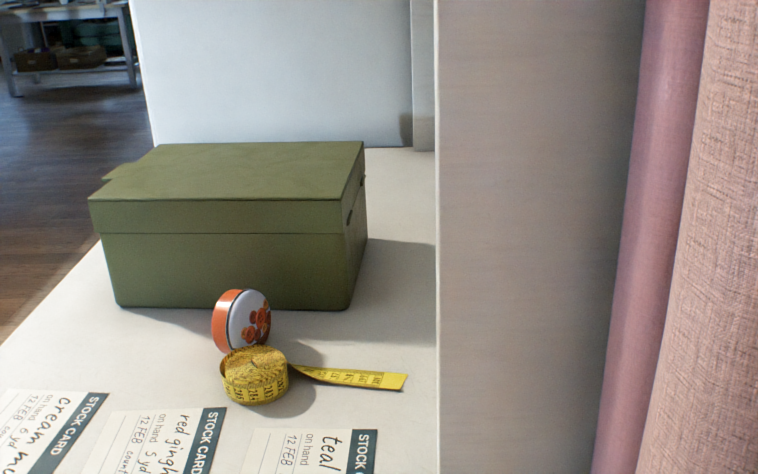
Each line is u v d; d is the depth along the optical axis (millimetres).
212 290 536
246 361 444
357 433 404
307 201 496
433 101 883
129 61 5820
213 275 530
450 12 232
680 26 192
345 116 944
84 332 521
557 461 318
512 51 238
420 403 428
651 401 198
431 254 624
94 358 487
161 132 959
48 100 5646
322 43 902
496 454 317
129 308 553
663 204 214
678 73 197
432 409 422
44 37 7741
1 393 451
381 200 753
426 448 390
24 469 382
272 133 956
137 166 579
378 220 702
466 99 245
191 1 882
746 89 134
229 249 519
